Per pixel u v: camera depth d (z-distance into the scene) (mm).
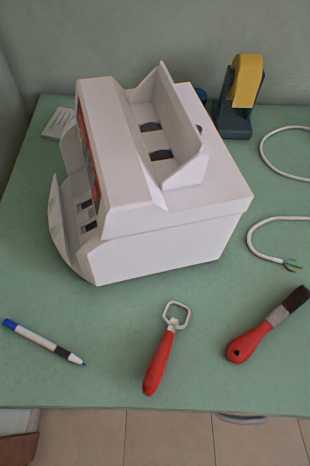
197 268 498
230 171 386
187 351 427
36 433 961
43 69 704
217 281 487
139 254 413
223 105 651
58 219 479
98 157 355
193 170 347
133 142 372
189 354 425
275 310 448
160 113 428
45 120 688
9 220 536
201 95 657
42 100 727
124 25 623
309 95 744
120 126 387
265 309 465
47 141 651
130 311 454
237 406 393
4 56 684
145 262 440
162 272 492
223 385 406
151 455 972
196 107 457
